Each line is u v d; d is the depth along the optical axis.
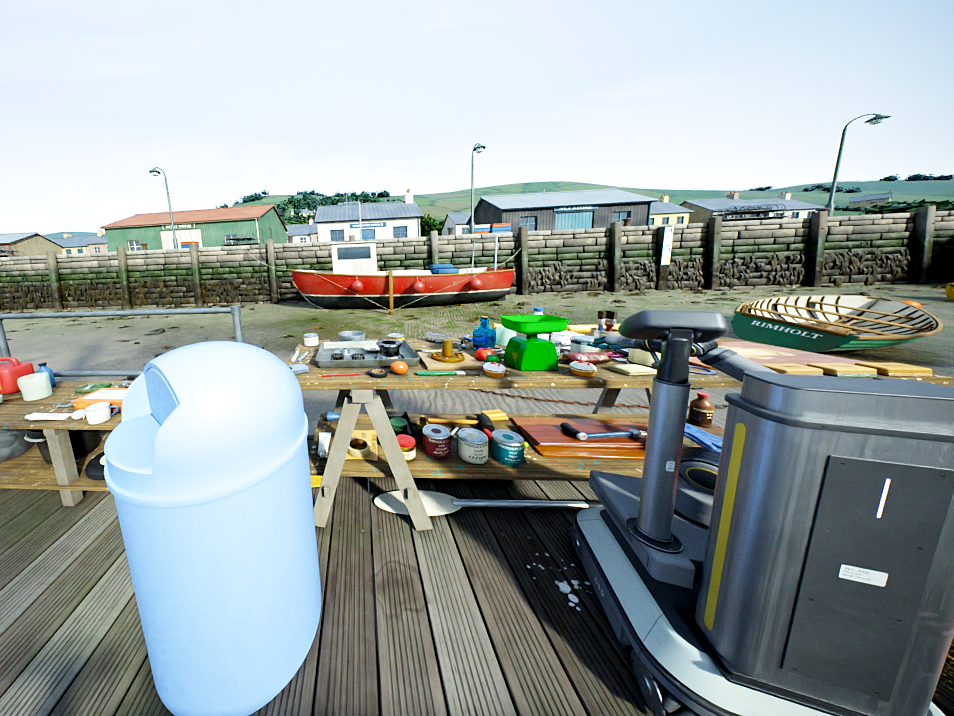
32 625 0.820
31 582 0.938
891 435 0.416
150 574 0.572
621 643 0.705
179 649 0.591
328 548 1.016
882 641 0.456
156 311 1.634
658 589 0.684
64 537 1.100
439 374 0.982
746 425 0.502
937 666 0.443
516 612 0.805
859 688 0.476
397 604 0.835
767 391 0.482
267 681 0.645
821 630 0.479
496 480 1.306
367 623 0.793
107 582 0.929
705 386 0.874
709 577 0.575
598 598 0.831
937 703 0.617
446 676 0.684
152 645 0.625
